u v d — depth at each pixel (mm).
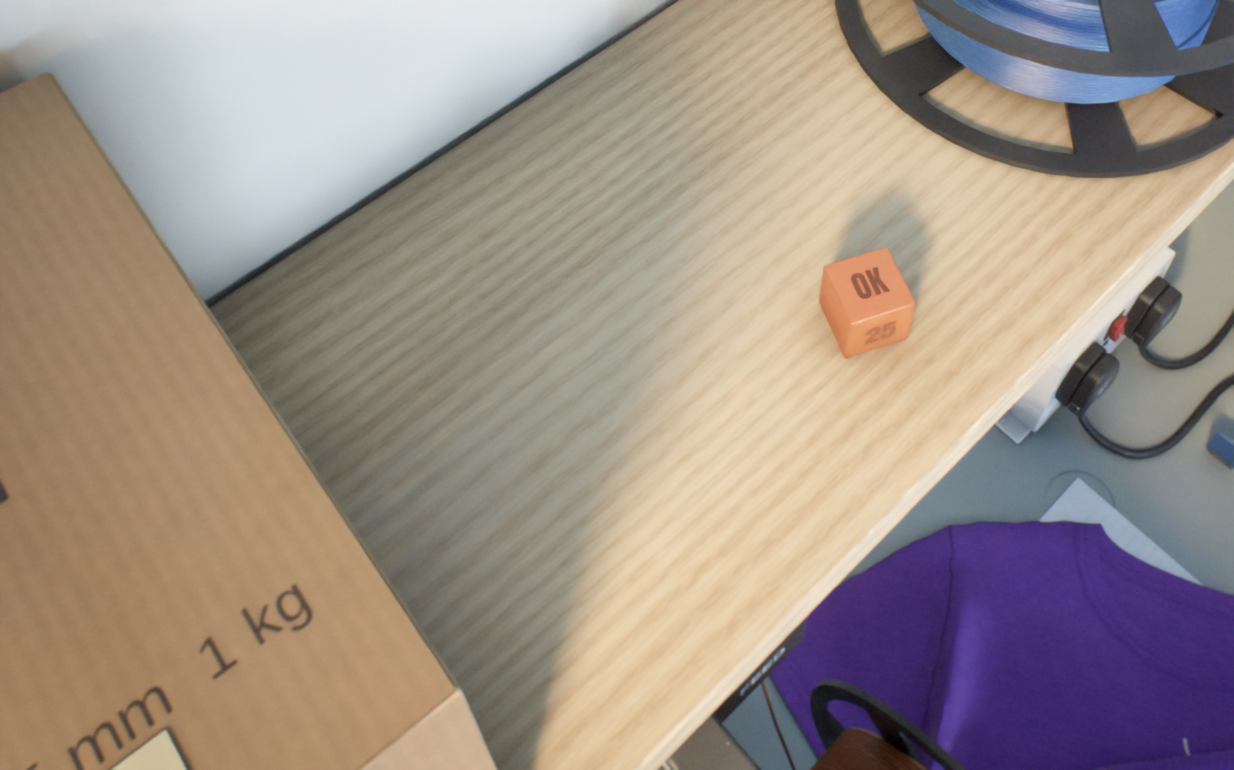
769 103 546
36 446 282
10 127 341
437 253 493
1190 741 900
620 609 407
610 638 401
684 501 430
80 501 274
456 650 397
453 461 438
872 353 469
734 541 422
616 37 573
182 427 286
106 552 267
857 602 959
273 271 486
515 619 404
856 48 564
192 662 254
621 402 454
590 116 539
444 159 523
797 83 554
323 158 480
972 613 948
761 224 505
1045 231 506
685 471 437
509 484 433
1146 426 1061
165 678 251
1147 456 1038
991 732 901
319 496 276
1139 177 525
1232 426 1062
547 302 480
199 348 299
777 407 454
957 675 911
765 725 904
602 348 467
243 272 483
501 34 514
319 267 487
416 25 475
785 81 555
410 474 434
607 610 406
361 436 443
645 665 396
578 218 505
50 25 366
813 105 546
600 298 481
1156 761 881
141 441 284
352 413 448
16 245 316
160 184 429
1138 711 913
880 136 536
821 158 527
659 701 389
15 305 305
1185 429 1053
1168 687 924
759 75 556
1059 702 915
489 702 388
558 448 442
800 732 901
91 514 273
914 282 489
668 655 398
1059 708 913
